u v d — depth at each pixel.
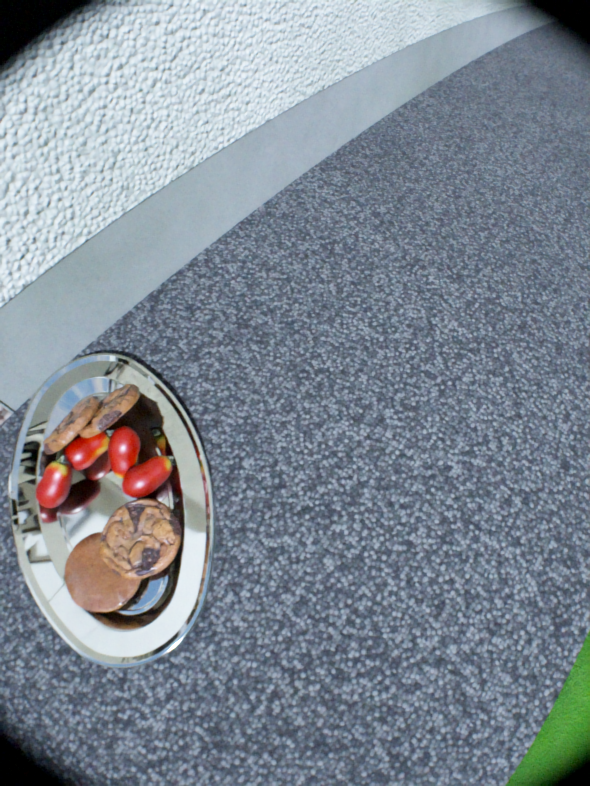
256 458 0.559
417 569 0.493
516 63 1.225
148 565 0.464
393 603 0.475
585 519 0.519
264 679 0.435
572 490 0.538
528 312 0.685
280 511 0.525
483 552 0.502
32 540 0.484
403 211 0.803
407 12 0.783
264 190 0.795
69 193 0.474
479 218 0.799
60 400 0.581
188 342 0.649
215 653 0.447
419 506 0.529
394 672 0.439
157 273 0.691
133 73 0.443
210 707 0.420
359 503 0.531
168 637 0.437
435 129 0.964
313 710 0.421
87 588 0.453
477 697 0.424
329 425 0.583
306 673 0.439
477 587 0.482
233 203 0.745
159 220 0.627
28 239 0.464
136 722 0.409
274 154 0.754
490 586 0.482
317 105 0.764
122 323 0.667
